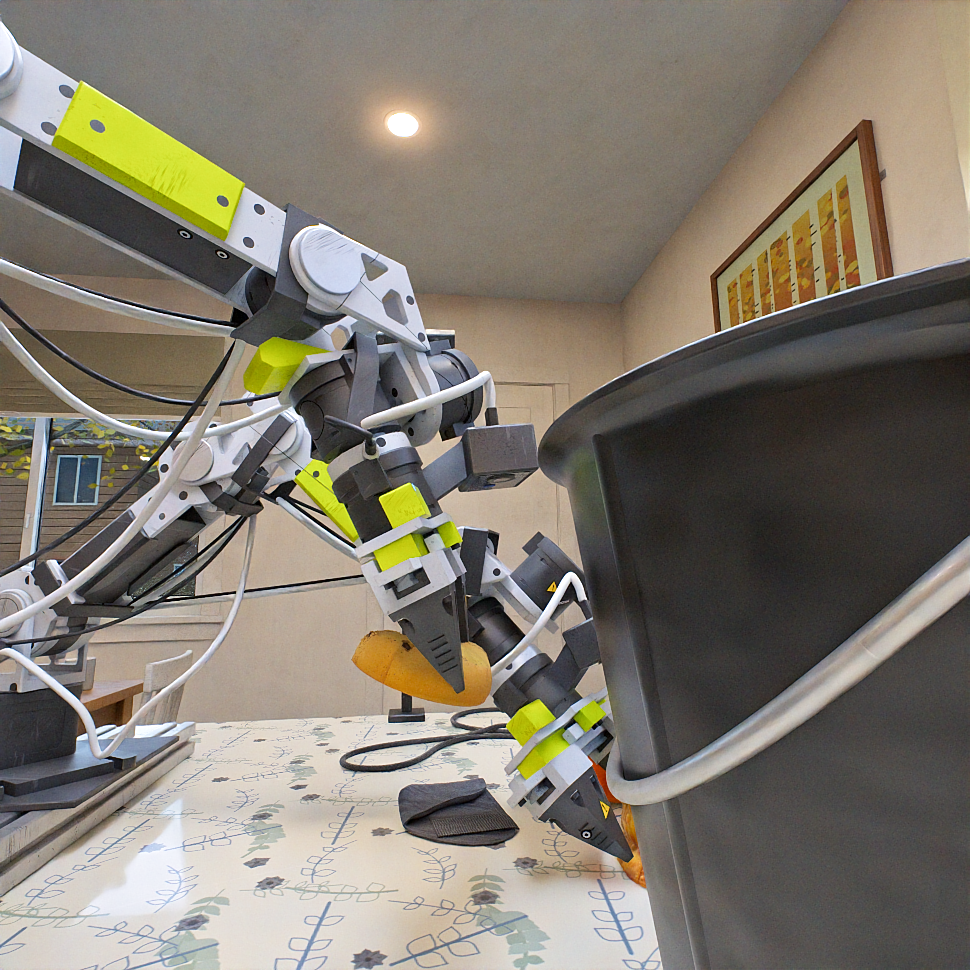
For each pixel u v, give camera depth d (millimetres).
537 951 350
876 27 1450
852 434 134
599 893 415
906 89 1362
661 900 202
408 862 469
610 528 196
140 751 637
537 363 3026
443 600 333
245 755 792
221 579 2626
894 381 129
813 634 141
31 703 565
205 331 393
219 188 336
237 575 2649
